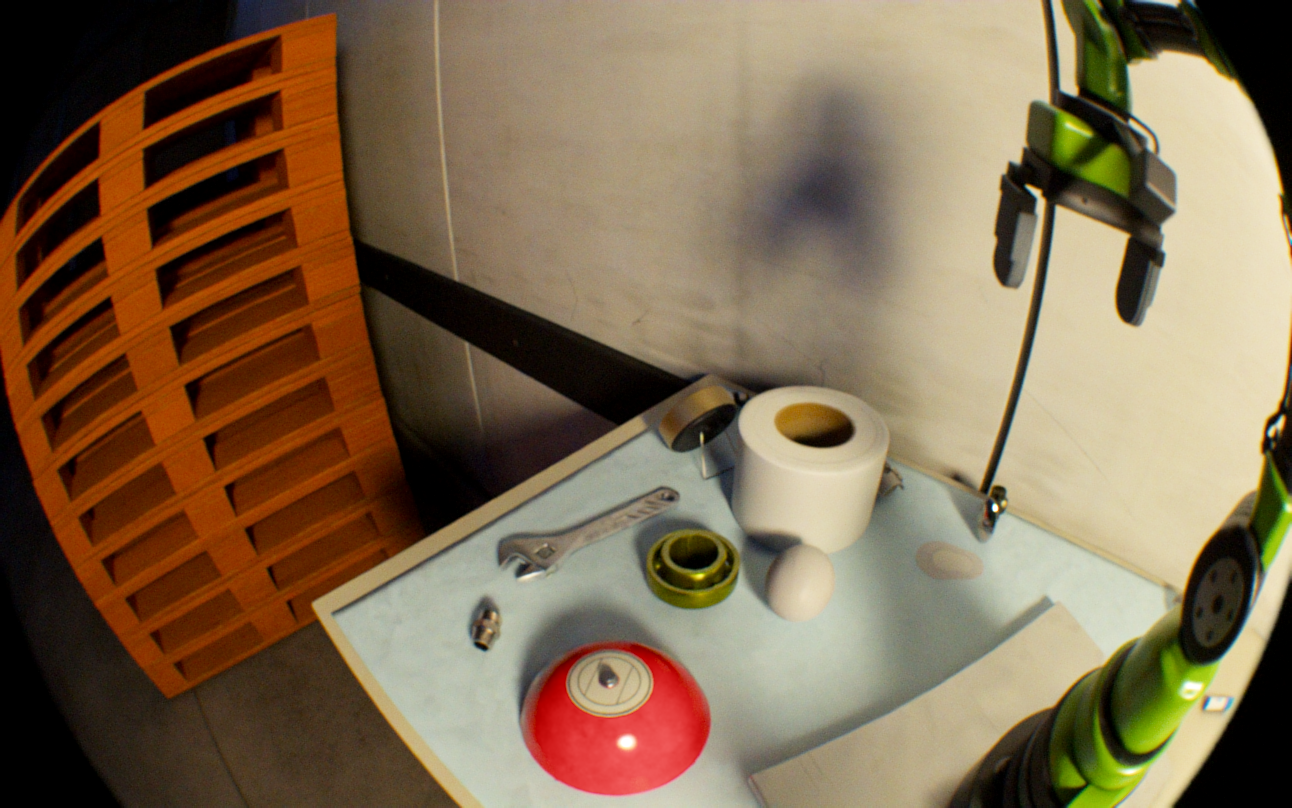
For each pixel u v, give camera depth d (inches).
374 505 62.40
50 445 27.80
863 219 26.00
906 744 14.63
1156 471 18.25
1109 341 18.93
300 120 42.05
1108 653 15.70
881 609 20.43
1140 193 6.29
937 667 17.69
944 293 24.48
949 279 24.04
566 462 28.89
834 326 29.53
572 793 14.70
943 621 19.46
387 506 63.84
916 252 24.73
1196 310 14.59
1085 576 19.69
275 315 48.43
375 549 64.28
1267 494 3.84
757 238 30.72
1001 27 16.74
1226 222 11.39
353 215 70.48
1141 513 19.31
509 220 45.55
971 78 19.10
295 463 57.23
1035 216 10.17
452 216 51.63
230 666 50.72
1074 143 8.65
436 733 16.26
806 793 13.74
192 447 43.41
